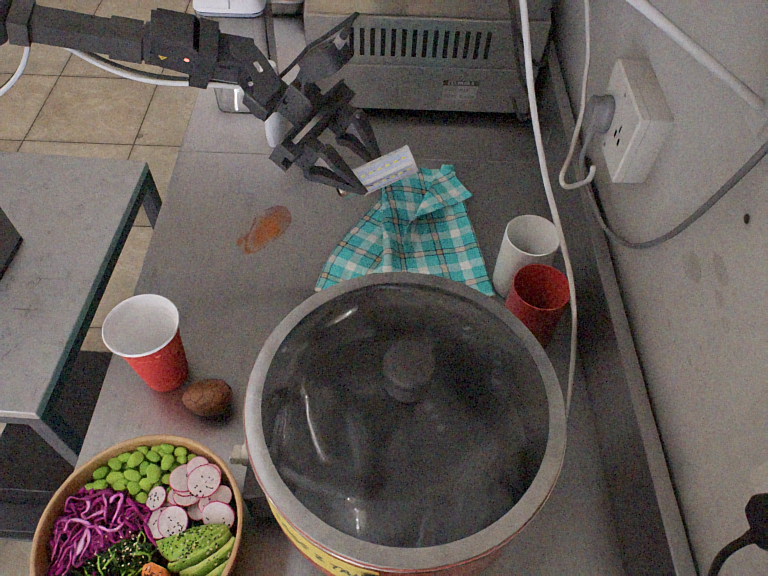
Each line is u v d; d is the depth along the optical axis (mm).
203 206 903
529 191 941
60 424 818
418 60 954
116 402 712
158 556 576
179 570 555
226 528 572
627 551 611
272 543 624
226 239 866
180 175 941
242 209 902
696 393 547
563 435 502
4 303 855
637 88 633
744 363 478
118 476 597
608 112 669
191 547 555
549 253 736
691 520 550
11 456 1290
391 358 472
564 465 681
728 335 501
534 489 474
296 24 1204
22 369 794
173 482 593
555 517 647
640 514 585
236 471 667
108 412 704
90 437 686
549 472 483
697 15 568
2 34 632
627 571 610
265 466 479
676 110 601
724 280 509
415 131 1020
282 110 729
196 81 716
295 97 707
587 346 741
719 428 510
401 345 479
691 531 549
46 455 1293
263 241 866
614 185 750
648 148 630
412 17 900
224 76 725
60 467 1278
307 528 452
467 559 443
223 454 678
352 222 892
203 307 795
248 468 592
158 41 652
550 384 529
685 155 580
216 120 1022
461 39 924
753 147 476
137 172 1019
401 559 441
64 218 953
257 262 842
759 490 403
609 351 672
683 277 576
